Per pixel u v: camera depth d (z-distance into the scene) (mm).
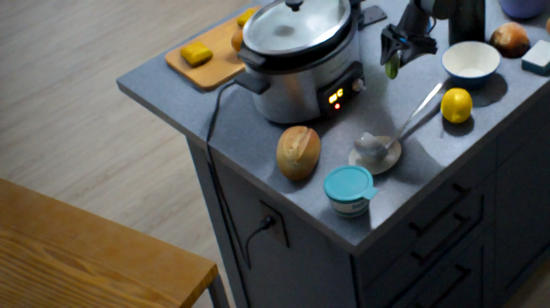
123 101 3634
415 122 2008
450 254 2140
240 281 2438
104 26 4092
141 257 1667
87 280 1635
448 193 1992
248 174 1932
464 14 2115
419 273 2069
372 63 2200
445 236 2094
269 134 2014
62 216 1771
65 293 1616
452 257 2156
